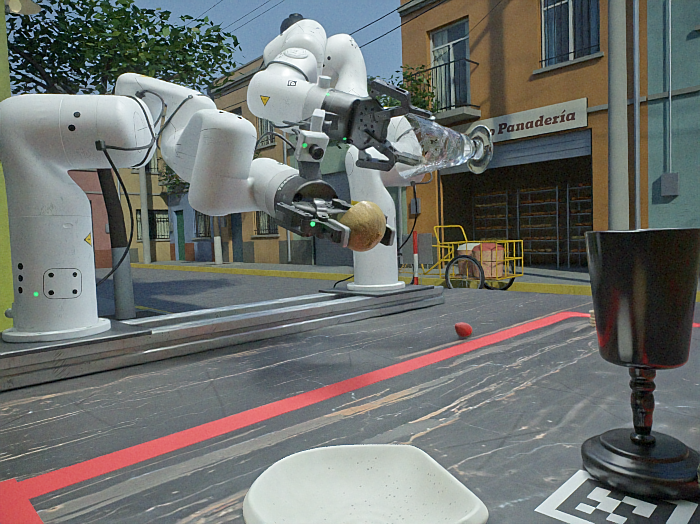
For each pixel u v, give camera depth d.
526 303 1.123
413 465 0.306
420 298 1.118
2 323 2.541
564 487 0.325
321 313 0.914
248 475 0.358
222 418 0.473
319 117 0.732
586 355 0.655
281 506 0.276
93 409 0.512
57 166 0.666
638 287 0.306
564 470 0.348
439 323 0.919
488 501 0.312
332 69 1.181
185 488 0.342
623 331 0.316
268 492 0.278
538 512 0.298
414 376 0.588
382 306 1.034
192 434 0.436
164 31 5.399
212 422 0.463
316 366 0.649
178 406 0.512
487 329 0.848
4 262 2.543
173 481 0.353
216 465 0.375
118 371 0.660
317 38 1.015
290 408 0.493
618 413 0.450
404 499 0.289
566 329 0.824
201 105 0.889
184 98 0.880
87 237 0.684
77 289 0.666
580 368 0.596
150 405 0.518
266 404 0.508
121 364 0.676
